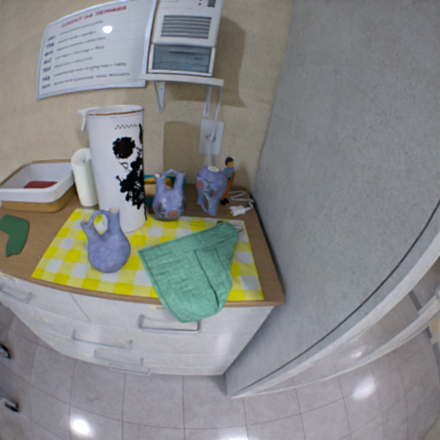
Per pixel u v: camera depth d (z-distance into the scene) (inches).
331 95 11.38
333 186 11.77
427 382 22.97
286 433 24.71
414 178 5.91
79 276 13.42
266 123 24.37
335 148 11.50
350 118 9.82
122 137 13.32
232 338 20.10
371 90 7.71
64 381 25.52
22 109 17.76
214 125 23.14
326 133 12.39
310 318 12.70
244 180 29.28
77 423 18.07
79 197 20.14
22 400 13.21
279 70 20.19
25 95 16.61
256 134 25.23
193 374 32.33
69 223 17.81
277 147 21.14
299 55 15.09
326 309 11.18
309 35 12.67
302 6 12.25
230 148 26.21
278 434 24.68
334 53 10.08
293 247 16.58
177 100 21.85
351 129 9.85
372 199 8.50
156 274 15.15
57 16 10.00
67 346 23.93
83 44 14.88
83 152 19.12
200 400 30.79
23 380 18.94
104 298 13.15
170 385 32.47
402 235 6.55
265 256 18.74
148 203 22.22
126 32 15.36
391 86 6.23
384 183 7.69
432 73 3.23
